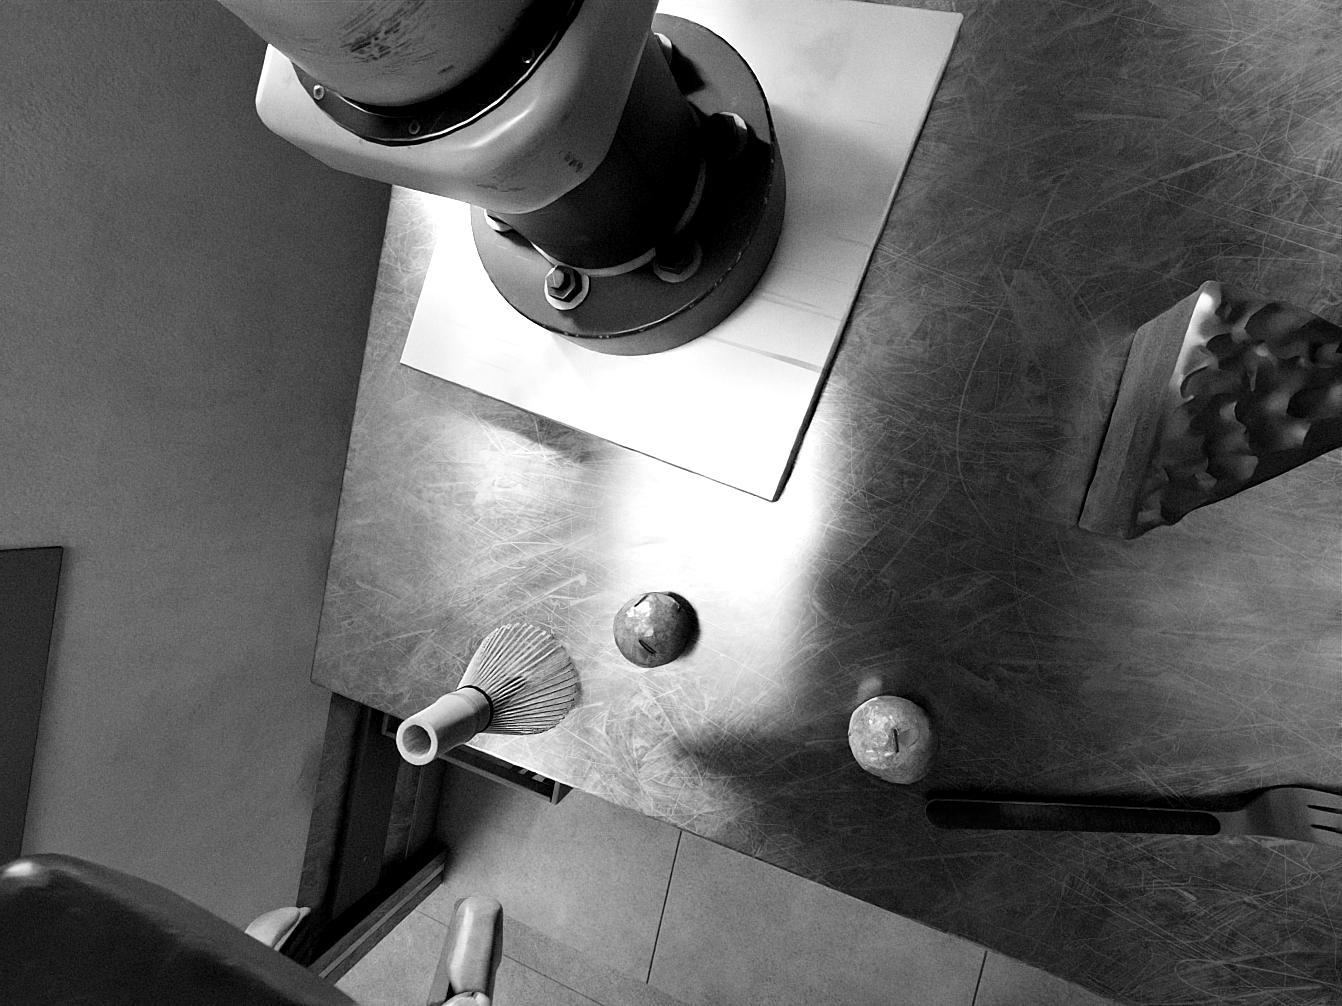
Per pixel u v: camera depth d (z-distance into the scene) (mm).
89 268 644
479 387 395
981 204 318
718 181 299
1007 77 314
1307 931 282
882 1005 1196
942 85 323
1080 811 297
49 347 628
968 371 321
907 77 314
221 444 813
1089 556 306
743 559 359
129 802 806
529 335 383
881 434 335
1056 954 313
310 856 1136
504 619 409
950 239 323
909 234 329
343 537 451
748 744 360
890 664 335
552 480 397
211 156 727
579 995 1399
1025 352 313
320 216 873
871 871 340
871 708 316
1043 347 310
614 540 384
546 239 280
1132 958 303
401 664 436
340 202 898
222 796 934
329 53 159
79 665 716
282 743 1019
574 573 393
